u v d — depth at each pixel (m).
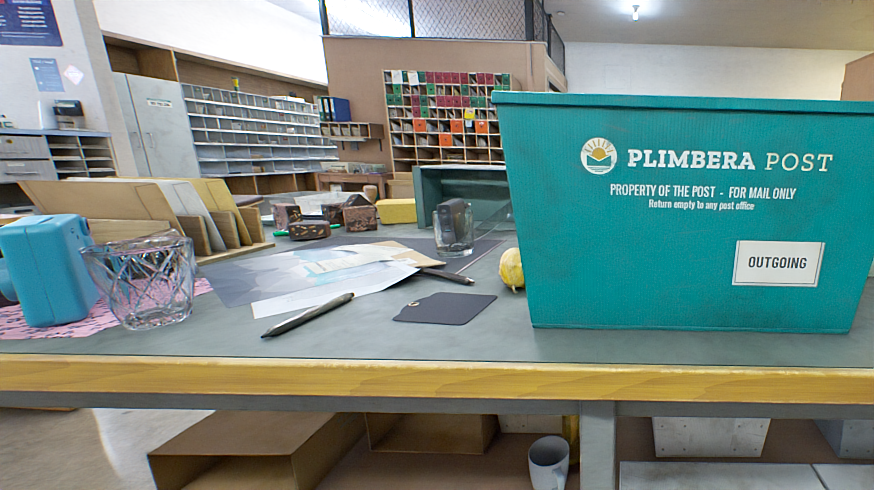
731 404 0.462
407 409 0.459
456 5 5.183
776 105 0.397
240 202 2.852
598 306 0.472
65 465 1.178
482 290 0.606
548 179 0.422
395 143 4.442
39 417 1.379
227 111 4.551
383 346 0.427
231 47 4.771
